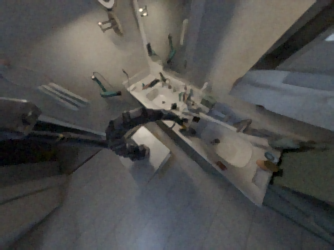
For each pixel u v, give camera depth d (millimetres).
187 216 1054
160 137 1625
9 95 642
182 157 1392
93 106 1012
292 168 494
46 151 1706
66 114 886
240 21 395
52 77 691
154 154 740
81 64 744
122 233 1063
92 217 1174
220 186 1154
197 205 1089
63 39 629
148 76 1257
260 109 563
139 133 868
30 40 573
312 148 502
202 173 1248
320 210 437
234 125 694
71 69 725
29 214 1118
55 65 667
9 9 514
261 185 495
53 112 816
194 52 607
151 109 302
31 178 1300
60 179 1409
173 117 376
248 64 459
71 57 690
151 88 1105
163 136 1628
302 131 512
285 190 476
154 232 1029
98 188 1325
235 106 668
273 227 973
